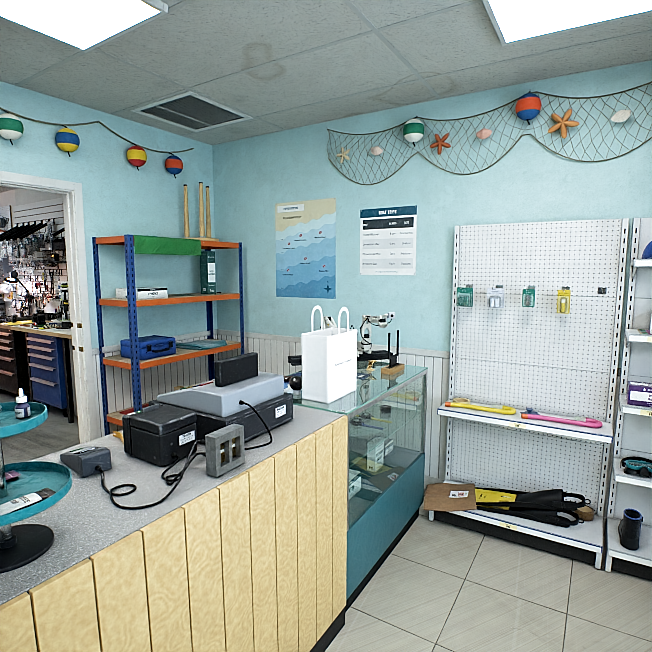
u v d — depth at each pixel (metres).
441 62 2.271
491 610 1.971
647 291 2.263
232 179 3.735
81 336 2.948
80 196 2.866
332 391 1.952
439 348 2.943
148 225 3.332
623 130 2.284
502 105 2.562
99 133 2.953
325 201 3.280
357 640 1.814
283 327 3.613
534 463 2.649
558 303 2.385
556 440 2.571
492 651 1.749
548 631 1.844
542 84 2.458
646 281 2.261
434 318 2.940
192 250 3.194
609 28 1.907
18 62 2.220
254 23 1.906
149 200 3.324
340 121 3.148
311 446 1.559
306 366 1.971
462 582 2.157
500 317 2.667
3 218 5.848
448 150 2.774
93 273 2.991
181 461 1.342
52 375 4.499
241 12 1.821
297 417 1.749
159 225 3.416
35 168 2.629
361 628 1.877
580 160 2.388
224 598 1.222
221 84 2.549
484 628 1.868
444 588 2.117
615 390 2.432
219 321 3.990
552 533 2.313
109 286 3.097
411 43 2.079
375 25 1.924
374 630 1.866
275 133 3.454
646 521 2.367
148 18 1.793
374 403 2.027
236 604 1.267
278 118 3.141
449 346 2.906
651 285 2.251
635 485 2.379
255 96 2.734
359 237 3.167
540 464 2.632
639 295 2.284
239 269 3.633
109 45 2.075
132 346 2.847
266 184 3.552
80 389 3.007
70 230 2.878
